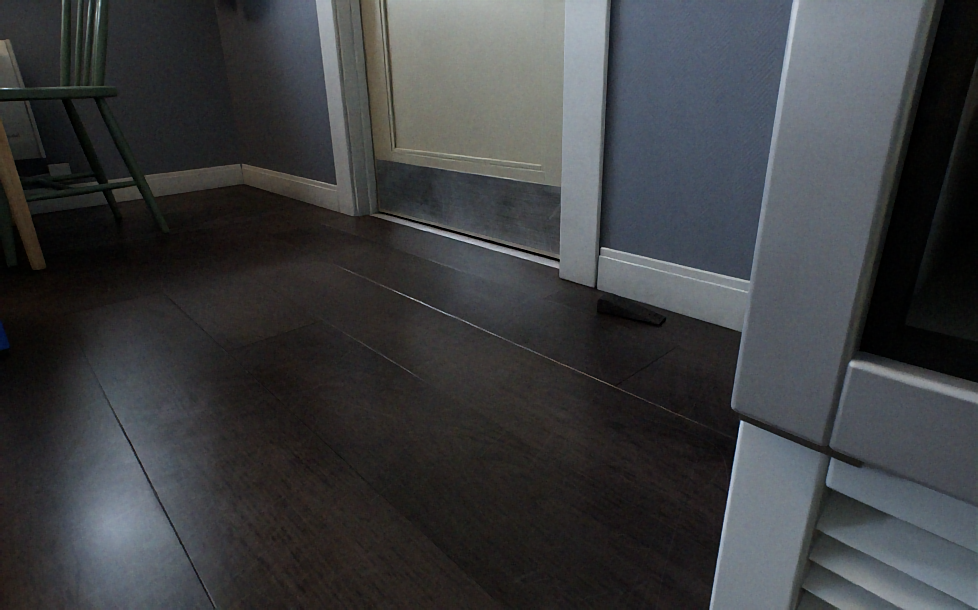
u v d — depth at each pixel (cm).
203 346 101.1
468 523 58.8
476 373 88.6
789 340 25.5
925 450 22.6
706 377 84.9
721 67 91.0
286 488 64.8
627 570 52.4
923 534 27.2
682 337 97.9
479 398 81.7
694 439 70.7
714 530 56.6
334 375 89.6
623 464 66.7
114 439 75.0
